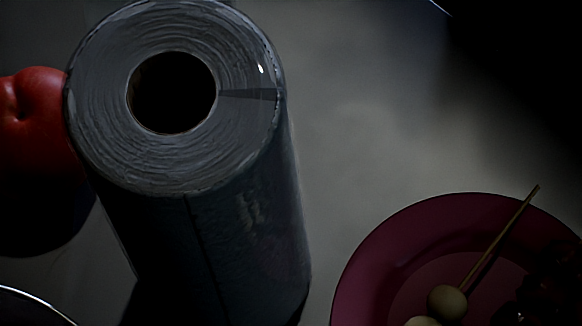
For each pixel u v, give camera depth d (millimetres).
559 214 989
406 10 1042
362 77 1029
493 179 1000
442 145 1010
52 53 1053
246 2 1053
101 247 1008
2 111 962
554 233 968
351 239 995
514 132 1009
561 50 1799
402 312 973
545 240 968
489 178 1000
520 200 974
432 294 947
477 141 1009
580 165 998
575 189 993
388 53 1033
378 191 1004
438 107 1018
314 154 1015
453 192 999
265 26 1047
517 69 1022
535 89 1017
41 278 1004
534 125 1009
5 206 1022
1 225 1018
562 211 989
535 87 1017
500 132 1009
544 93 1015
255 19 1049
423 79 1025
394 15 1041
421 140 1012
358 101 1024
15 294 791
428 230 977
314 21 1045
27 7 1066
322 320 980
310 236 998
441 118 1016
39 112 959
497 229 974
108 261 1004
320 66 1034
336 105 1025
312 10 1047
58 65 1050
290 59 1038
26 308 799
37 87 965
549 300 941
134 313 992
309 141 1018
